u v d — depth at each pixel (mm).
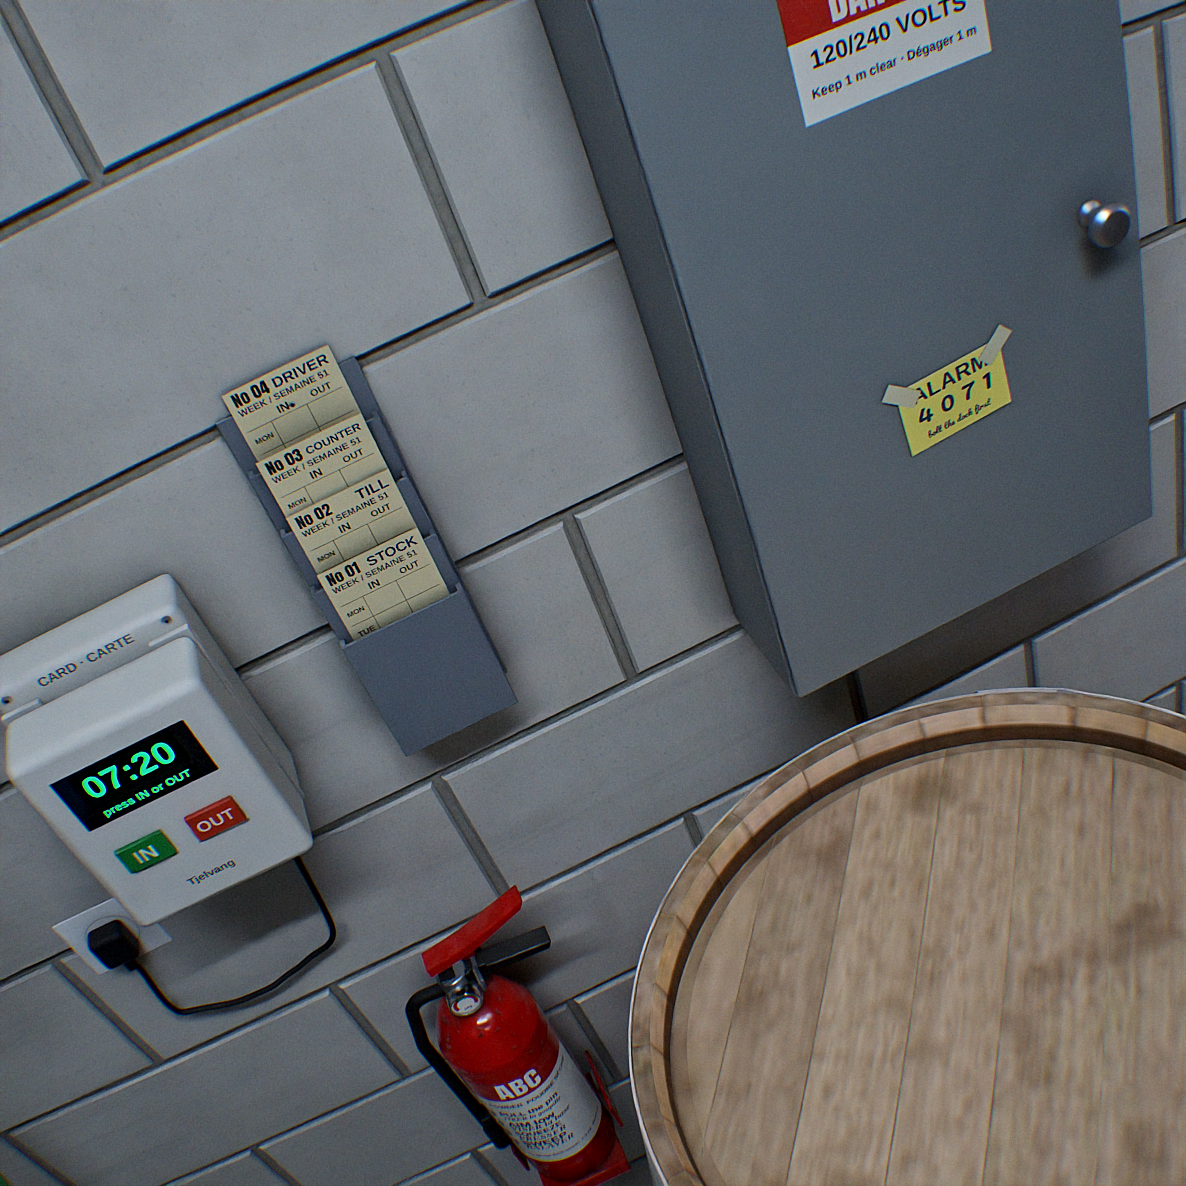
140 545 958
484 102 858
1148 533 1324
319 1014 1317
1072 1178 841
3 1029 1188
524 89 862
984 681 1365
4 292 820
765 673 1247
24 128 766
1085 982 945
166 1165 1385
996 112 839
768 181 816
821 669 1081
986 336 943
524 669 1147
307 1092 1385
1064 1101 884
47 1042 1217
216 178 827
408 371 952
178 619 946
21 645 963
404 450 988
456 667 1059
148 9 752
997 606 1305
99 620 951
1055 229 909
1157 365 1194
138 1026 1243
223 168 825
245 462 945
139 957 1191
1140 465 1074
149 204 821
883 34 782
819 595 1033
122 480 930
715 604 1178
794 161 814
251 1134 1398
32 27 734
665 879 1373
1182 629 1436
